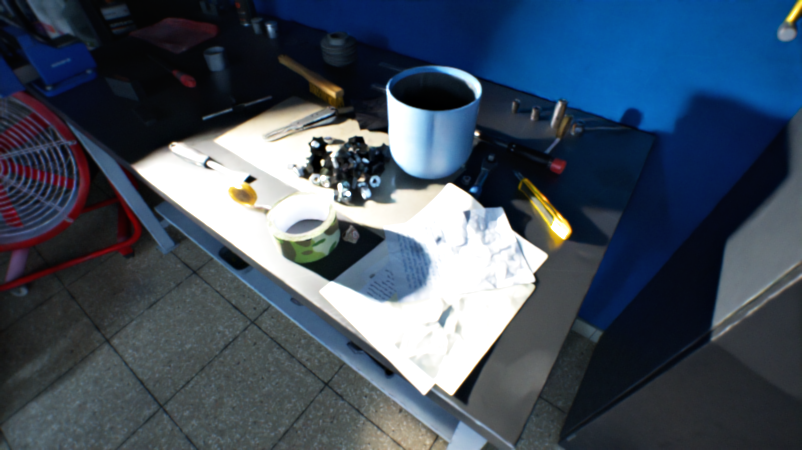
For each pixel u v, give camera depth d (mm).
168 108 900
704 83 703
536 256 582
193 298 1502
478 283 547
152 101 925
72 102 934
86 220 1806
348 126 826
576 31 786
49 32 1713
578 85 854
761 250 516
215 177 721
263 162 744
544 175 713
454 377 457
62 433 1159
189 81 944
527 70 906
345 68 1027
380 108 855
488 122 837
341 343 1118
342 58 1010
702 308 612
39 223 1440
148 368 1307
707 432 657
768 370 503
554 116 802
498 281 550
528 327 502
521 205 659
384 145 715
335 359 1328
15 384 1263
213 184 707
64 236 1736
